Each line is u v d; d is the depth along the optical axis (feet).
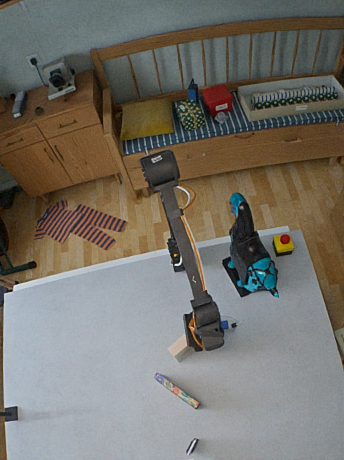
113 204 7.720
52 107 5.390
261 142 6.395
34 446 3.653
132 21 4.804
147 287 4.007
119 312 3.964
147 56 5.597
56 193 8.064
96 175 7.196
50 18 4.393
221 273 3.943
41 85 5.718
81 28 4.736
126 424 3.604
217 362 3.669
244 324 3.747
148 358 3.772
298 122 5.941
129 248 7.326
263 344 3.662
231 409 3.519
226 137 6.132
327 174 7.293
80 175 7.084
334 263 6.681
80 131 5.878
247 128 6.005
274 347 3.639
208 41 5.434
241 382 3.581
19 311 4.143
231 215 7.254
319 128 6.103
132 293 4.009
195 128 6.080
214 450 3.428
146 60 5.684
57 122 5.536
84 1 4.241
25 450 3.652
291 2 4.654
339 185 7.178
